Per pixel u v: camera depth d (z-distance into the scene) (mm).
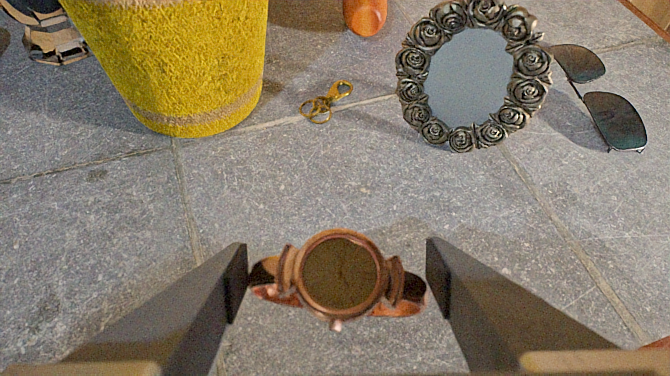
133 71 292
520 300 124
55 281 288
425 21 315
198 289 137
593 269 311
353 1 408
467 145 356
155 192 330
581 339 104
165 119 334
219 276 147
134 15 251
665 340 286
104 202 323
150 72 291
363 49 434
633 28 474
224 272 153
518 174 356
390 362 269
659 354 91
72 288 286
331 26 452
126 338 110
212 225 317
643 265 315
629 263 315
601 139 381
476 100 339
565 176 357
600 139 381
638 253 320
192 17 259
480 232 324
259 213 324
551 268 310
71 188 329
